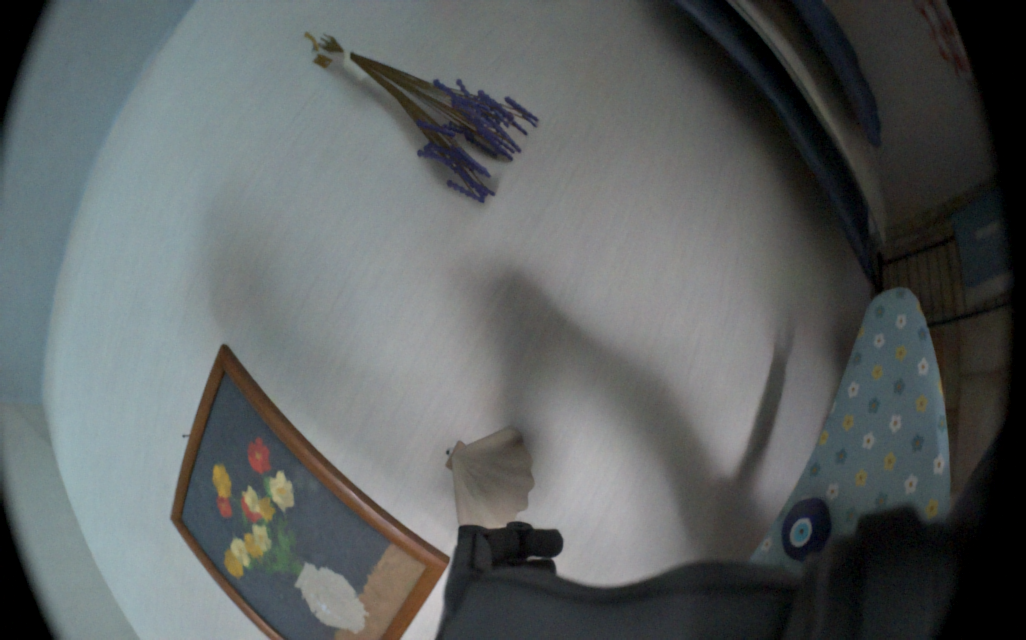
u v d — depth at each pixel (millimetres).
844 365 526
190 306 351
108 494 245
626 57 514
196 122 386
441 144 408
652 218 466
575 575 380
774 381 468
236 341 360
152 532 271
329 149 414
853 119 343
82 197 295
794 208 547
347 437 369
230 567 298
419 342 397
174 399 327
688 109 520
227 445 330
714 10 408
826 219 581
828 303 534
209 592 284
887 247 574
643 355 434
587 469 403
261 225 386
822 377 499
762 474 440
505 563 112
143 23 275
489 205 432
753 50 411
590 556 386
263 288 376
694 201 486
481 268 419
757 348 469
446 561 349
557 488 394
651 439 419
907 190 374
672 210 475
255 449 338
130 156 348
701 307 459
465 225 424
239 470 328
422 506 370
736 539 417
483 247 423
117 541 229
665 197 476
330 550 335
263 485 332
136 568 235
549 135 460
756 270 492
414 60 452
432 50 459
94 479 233
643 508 404
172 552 278
